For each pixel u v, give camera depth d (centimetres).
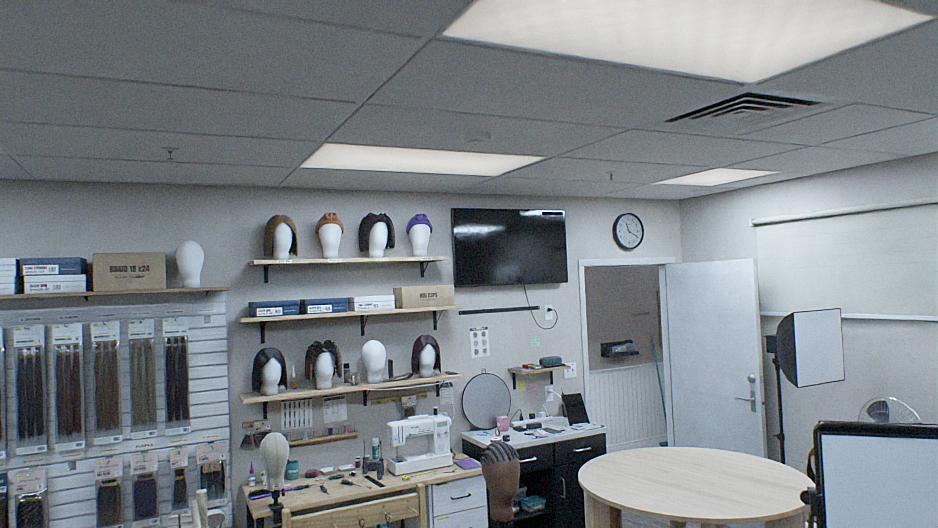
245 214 377.9
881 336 388.2
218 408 364.3
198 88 194.6
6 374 320.2
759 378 442.6
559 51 175.6
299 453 385.5
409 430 381.6
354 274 406.4
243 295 375.2
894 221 378.4
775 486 340.6
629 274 691.0
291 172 341.7
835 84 217.9
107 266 322.8
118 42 156.6
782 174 417.4
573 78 199.5
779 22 161.6
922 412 368.2
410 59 177.6
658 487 346.8
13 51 159.4
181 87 192.6
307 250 393.5
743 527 458.6
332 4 140.6
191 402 358.0
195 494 357.5
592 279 668.0
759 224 463.9
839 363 387.9
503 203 459.0
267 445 322.3
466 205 445.3
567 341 478.7
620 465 390.3
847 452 260.7
